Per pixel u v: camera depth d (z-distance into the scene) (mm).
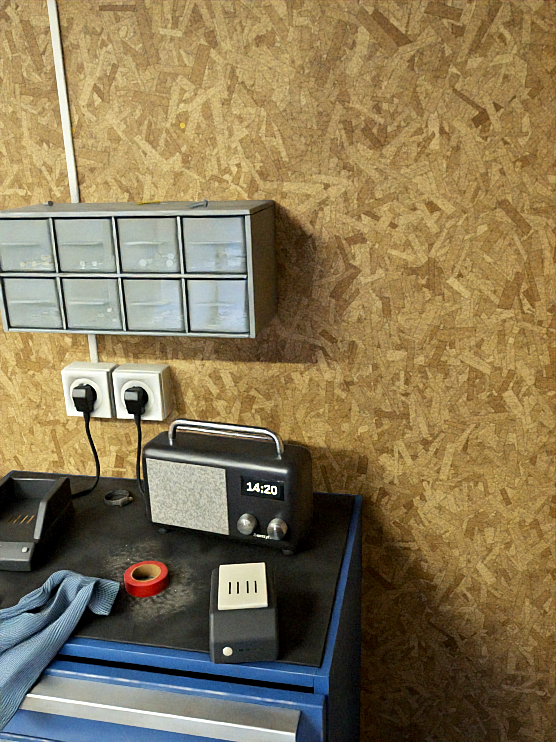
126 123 1074
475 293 1046
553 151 963
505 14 923
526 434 1099
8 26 1064
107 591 904
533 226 999
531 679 1241
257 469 976
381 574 1236
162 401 1168
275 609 817
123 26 1029
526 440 1102
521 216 998
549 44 923
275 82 1010
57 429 1282
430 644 1262
